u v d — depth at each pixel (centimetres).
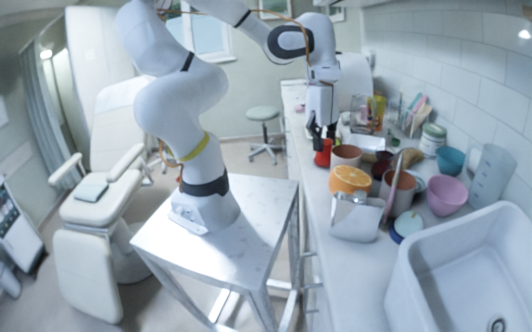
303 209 76.9
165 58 41.2
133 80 143.4
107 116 139.3
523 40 22.2
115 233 120.4
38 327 48.8
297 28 47.3
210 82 44.9
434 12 55.2
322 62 51.1
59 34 165.3
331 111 57.3
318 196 53.4
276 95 266.2
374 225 36.5
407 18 73.7
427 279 27.1
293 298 98.1
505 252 22.6
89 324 76.0
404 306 19.3
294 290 102.3
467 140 54.1
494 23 30.3
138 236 52.8
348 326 25.4
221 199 53.9
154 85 35.0
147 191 210.5
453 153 54.9
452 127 61.5
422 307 15.9
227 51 242.4
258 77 254.7
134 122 137.7
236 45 234.9
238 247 50.2
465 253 27.9
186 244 51.1
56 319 65.8
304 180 60.0
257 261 46.4
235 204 59.4
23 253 82.4
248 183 72.7
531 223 17.9
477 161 49.7
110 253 86.0
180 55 42.1
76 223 92.0
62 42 176.2
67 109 200.8
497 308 15.9
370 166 62.2
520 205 30.4
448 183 43.9
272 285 106.2
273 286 106.4
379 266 34.1
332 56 51.4
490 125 42.6
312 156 69.9
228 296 102.7
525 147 29.2
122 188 113.6
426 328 13.6
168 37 39.9
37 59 108.5
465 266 26.3
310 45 48.7
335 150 58.5
